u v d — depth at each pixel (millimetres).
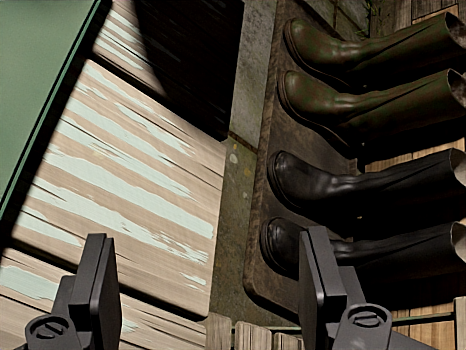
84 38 330
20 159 271
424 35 1721
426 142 1812
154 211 344
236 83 1593
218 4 418
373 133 1778
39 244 288
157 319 330
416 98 1658
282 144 1676
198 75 391
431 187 1561
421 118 1695
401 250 1505
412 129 1761
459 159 1604
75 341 164
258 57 1680
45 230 292
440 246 1451
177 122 370
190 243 359
